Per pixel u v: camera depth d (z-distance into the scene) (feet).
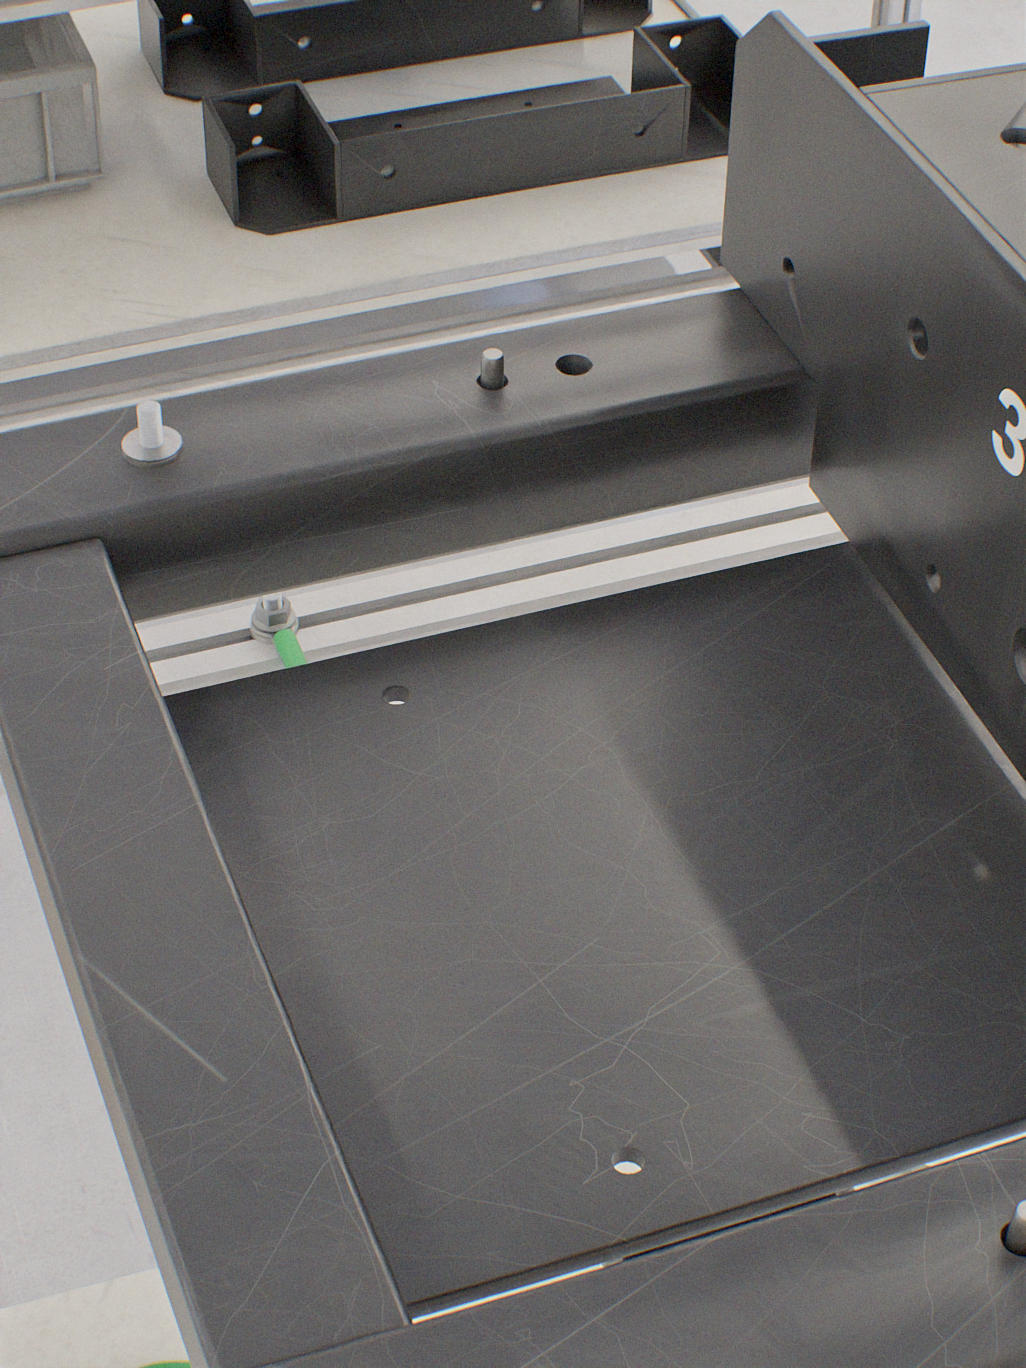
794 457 2.948
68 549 2.637
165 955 2.216
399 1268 2.143
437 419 2.786
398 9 7.240
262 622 3.337
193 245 6.620
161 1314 4.228
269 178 6.852
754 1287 1.942
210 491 2.687
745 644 2.760
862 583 2.842
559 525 2.886
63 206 6.764
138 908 2.258
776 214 2.842
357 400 2.811
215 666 3.308
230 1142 2.064
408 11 7.256
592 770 2.608
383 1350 1.893
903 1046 2.337
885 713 2.681
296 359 6.527
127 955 2.215
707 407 2.849
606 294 6.779
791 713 2.678
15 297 6.427
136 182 6.861
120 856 2.306
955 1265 1.958
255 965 2.210
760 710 2.681
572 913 2.458
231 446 2.743
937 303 2.516
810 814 2.565
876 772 2.613
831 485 2.872
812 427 2.927
